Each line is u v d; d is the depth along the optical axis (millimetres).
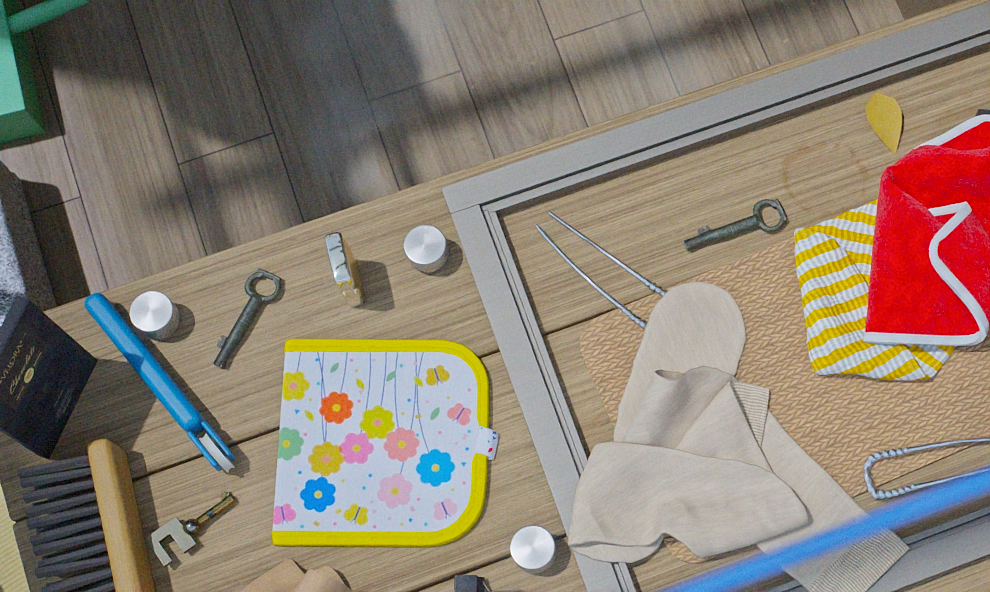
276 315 1227
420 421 1198
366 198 2006
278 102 2040
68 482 1181
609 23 2078
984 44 1289
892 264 1207
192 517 1183
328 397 1202
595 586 1162
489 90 2050
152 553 1175
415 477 1186
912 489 1186
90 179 2007
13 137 2012
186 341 1220
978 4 1310
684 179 1263
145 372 1186
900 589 1173
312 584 1094
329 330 1224
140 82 2044
